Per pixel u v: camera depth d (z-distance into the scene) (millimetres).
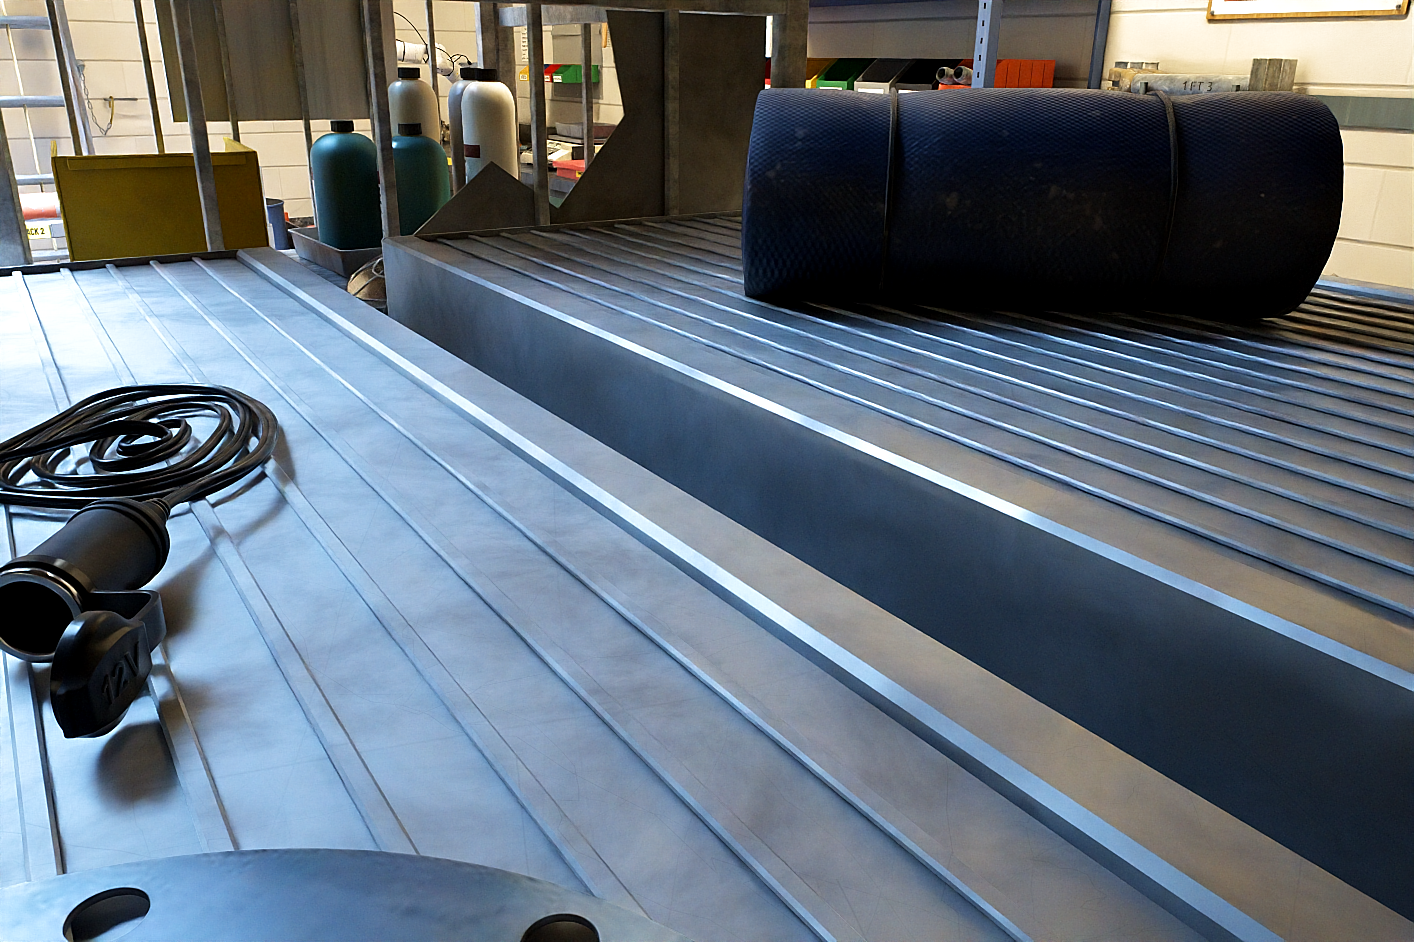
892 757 249
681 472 562
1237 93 649
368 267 1221
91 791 234
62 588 267
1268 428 480
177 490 349
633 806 231
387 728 257
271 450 424
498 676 279
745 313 672
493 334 744
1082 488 405
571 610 313
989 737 247
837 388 520
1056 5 2836
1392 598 320
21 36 4506
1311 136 610
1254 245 614
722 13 1243
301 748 249
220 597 318
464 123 1531
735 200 1209
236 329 628
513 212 1064
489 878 203
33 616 284
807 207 639
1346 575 341
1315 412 503
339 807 230
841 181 635
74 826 223
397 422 463
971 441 450
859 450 438
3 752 246
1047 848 221
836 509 458
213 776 239
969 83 2648
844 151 637
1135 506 387
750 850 215
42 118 4632
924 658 279
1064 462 435
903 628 294
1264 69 2284
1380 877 289
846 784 235
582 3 1016
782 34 1159
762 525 508
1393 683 277
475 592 323
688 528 355
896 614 438
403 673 280
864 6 3418
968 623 404
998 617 390
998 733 248
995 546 385
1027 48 2937
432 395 514
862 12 3431
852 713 265
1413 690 273
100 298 703
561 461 412
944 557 408
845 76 3175
